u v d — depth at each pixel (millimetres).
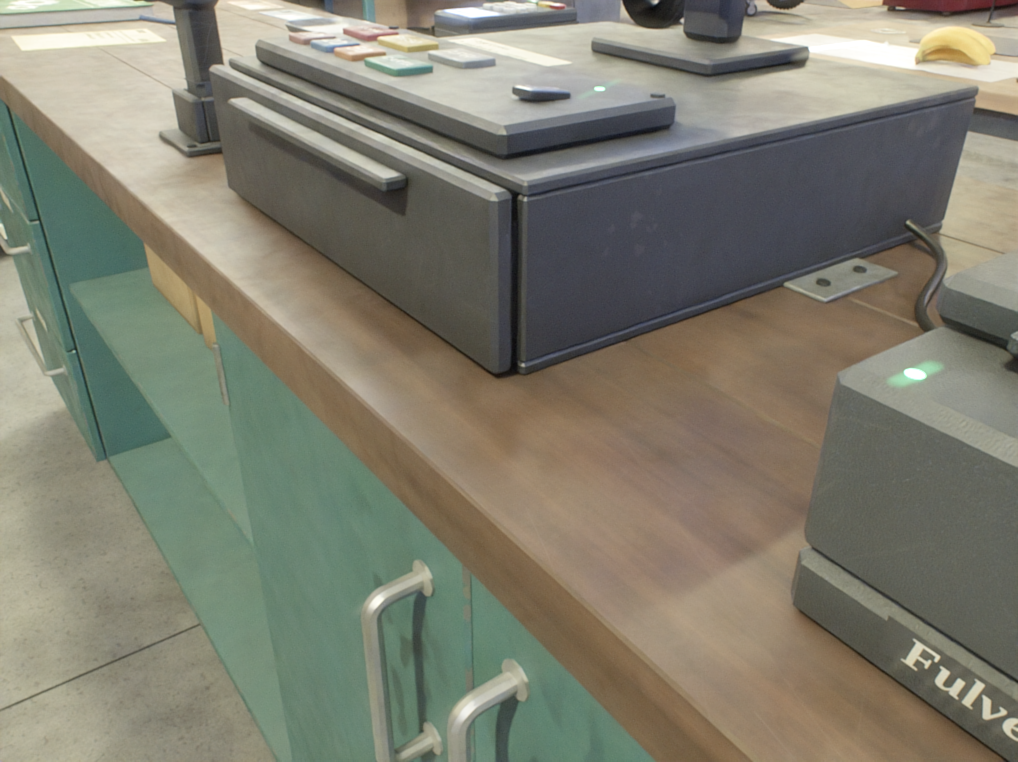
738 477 406
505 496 392
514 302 476
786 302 577
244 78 665
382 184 483
